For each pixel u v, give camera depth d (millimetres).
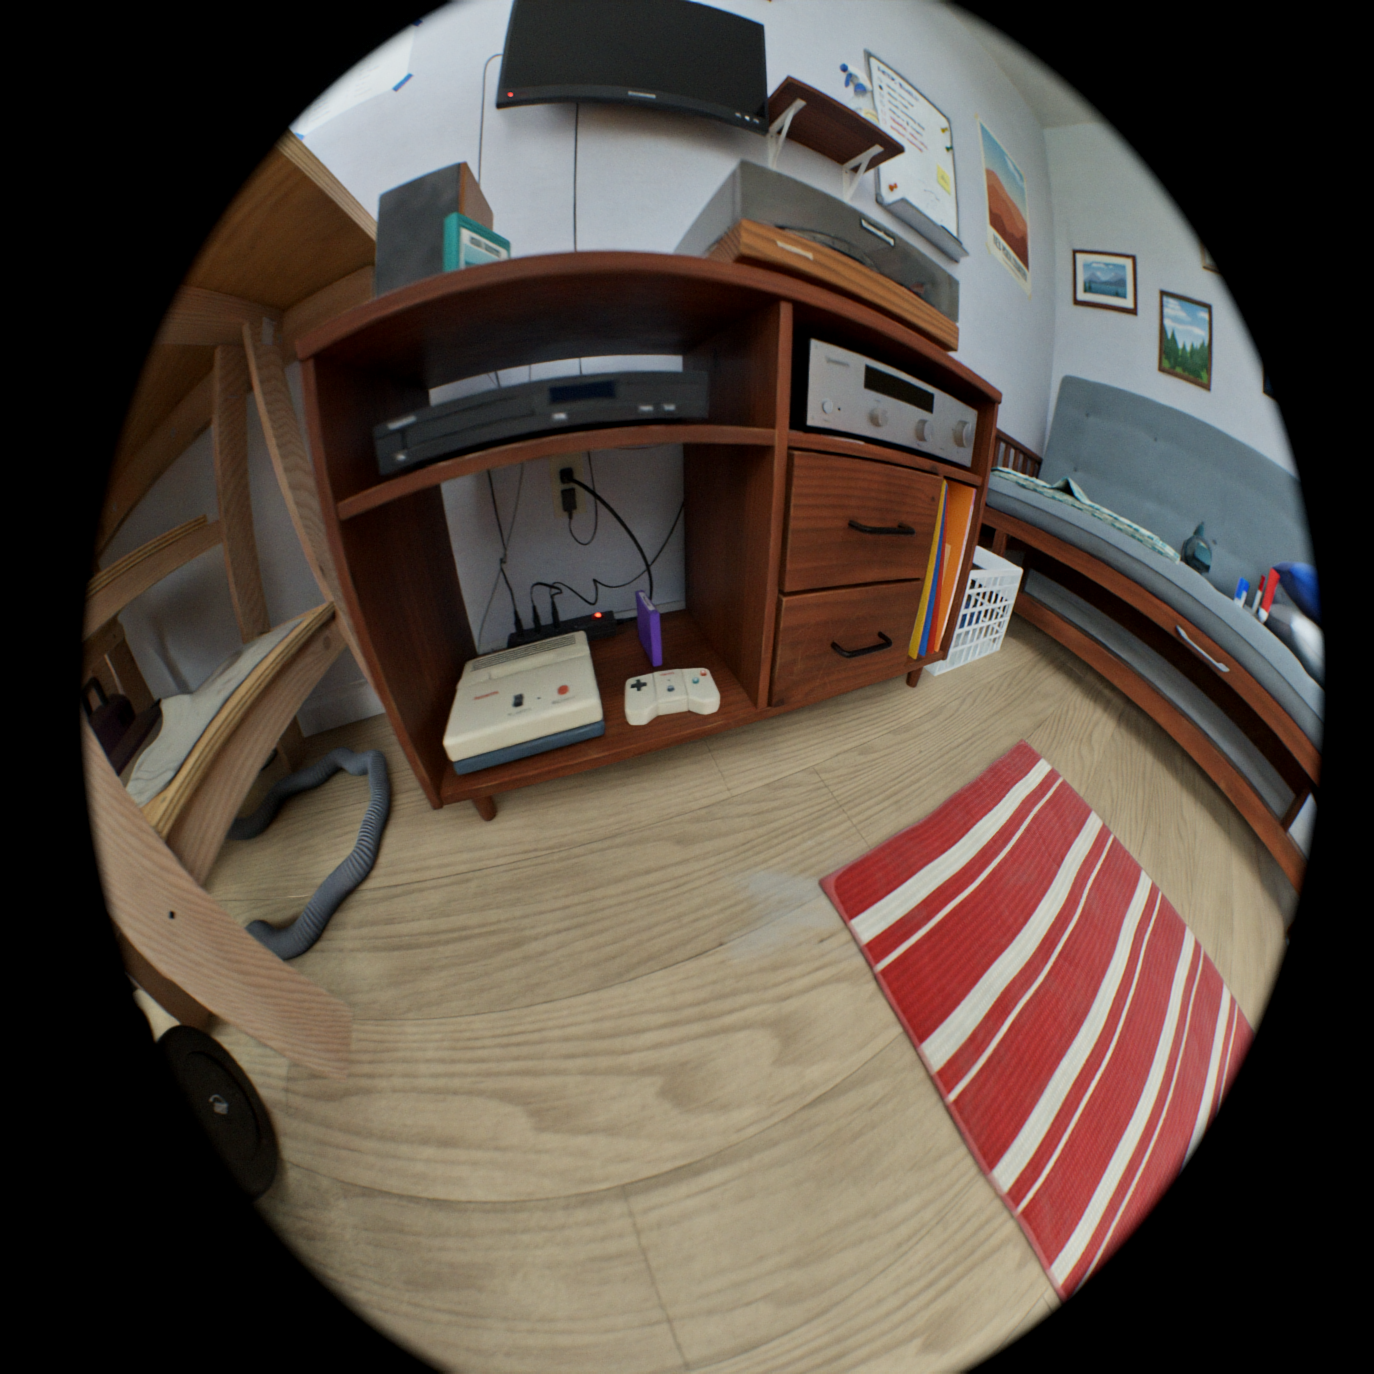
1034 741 592
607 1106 233
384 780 479
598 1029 291
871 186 457
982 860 406
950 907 364
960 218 516
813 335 387
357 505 225
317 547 369
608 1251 127
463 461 260
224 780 156
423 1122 172
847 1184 168
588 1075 254
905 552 497
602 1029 291
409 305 161
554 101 198
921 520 480
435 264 224
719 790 544
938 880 395
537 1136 199
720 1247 136
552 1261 109
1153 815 369
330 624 406
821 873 432
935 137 341
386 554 320
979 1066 212
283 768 488
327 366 157
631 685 542
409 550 385
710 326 389
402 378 309
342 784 490
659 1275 114
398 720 329
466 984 300
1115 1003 183
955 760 571
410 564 388
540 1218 139
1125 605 850
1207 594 265
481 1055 246
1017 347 816
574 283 226
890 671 618
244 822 308
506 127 222
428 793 386
